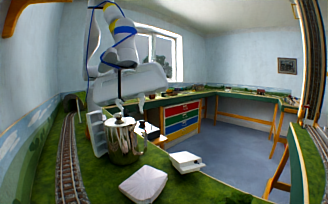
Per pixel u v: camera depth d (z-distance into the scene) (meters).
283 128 1.802
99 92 0.284
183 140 2.134
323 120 0.981
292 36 1.331
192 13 1.814
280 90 1.789
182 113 1.948
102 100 0.278
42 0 0.171
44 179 0.189
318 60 0.298
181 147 1.906
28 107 0.299
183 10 1.729
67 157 0.308
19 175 0.113
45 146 0.342
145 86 0.284
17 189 0.083
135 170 0.300
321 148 0.193
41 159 0.261
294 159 0.288
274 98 1.638
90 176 0.254
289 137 0.472
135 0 1.391
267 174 1.003
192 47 2.664
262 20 1.504
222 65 2.791
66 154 0.322
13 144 0.131
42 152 0.299
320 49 0.262
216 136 2.208
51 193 0.159
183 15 1.914
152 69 0.298
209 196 0.204
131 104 1.295
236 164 1.338
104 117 0.722
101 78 0.296
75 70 1.243
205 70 3.160
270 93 1.975
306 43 0.325
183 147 1.903
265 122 1.834
